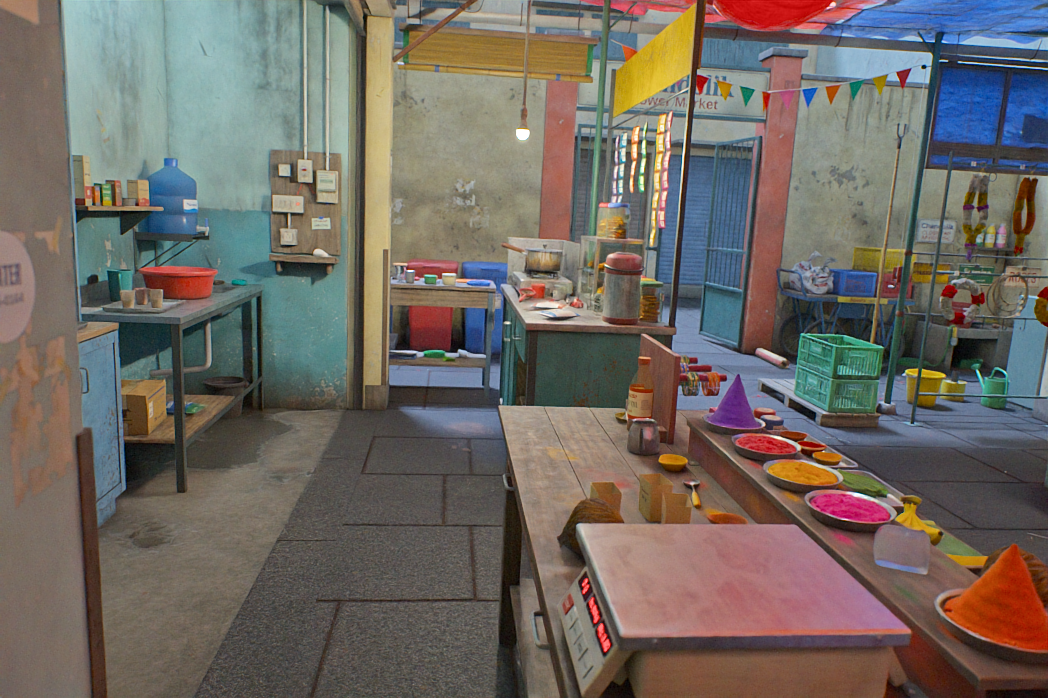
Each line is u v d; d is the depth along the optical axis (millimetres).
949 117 5293
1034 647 876
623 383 3312
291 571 2723
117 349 3025
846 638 851
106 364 2942
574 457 1817
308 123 4582
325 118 4586
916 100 7546
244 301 4290
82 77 3448
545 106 7200
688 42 3219
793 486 1407
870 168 7628
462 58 4860
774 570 990
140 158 4115
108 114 3718
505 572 2287
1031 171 4986
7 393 682
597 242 3761
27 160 703
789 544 1074
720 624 850
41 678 756
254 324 4771
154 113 4287
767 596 920
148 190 3897
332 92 4563
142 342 4219
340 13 4486
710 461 1733
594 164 5052
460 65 4903
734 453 1627
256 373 4829
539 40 4888
